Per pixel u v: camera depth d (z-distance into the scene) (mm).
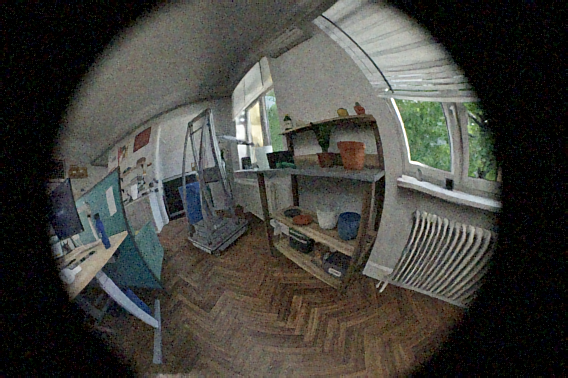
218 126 2681
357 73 296
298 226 914
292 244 1185
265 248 1459
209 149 2688
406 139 367
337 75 464
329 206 886
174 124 3487
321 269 847
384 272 528
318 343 213
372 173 388
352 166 500
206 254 1352
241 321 501
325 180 1014
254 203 2025
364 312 323
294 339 309
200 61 665
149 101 783
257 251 1413
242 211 2767
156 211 1944
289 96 1012
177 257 1193
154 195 1962
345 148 489
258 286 899
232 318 519
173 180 2601
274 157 933
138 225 1381
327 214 766
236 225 1729
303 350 177
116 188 209
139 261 352
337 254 812
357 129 623
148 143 1587
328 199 1033
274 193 1674
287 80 914
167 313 249
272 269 1106
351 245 585
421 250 183
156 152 1868
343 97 575
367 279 653
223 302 681
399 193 463
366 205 391
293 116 1085
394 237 507
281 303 697
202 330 279
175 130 4194
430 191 148
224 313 557
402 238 432
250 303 705
